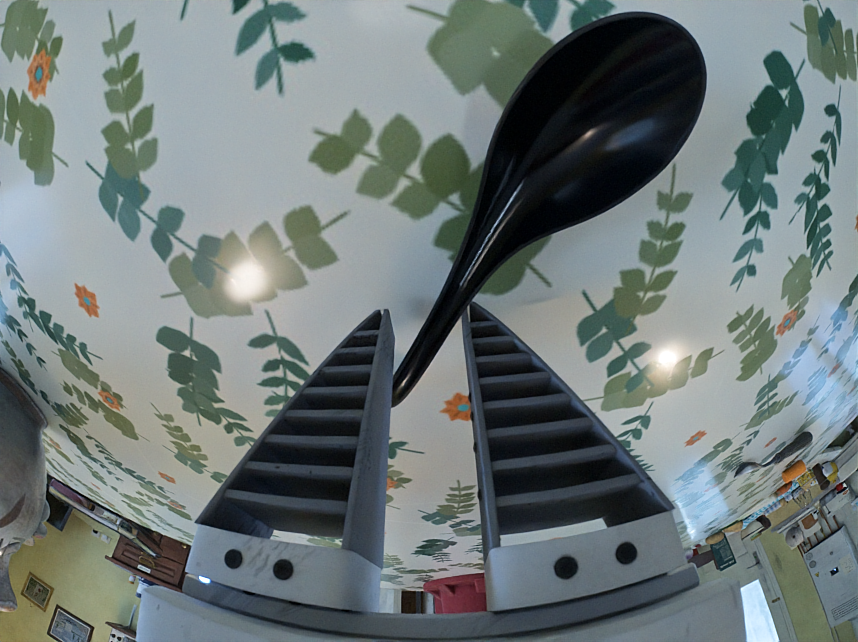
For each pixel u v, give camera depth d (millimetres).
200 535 53
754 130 78
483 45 75
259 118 86
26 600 590
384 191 102
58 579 870
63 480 363
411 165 97
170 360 147
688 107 54
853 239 96
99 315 129
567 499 58
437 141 93
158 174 92
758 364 158
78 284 117
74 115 70
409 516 254
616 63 58
